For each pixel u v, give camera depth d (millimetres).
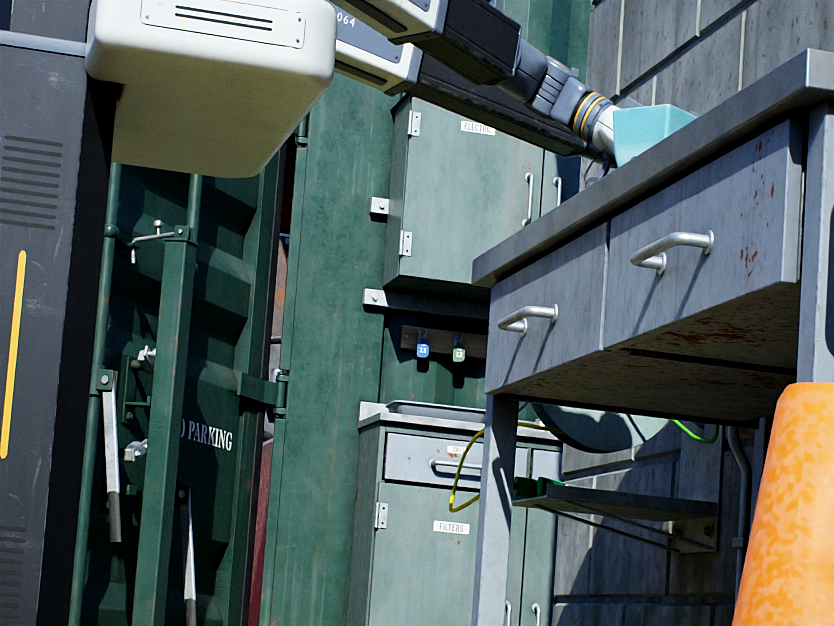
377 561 5567
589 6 6242
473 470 5657
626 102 2750
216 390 5606
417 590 5584
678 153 2173
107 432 4860
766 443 3031
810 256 1880
